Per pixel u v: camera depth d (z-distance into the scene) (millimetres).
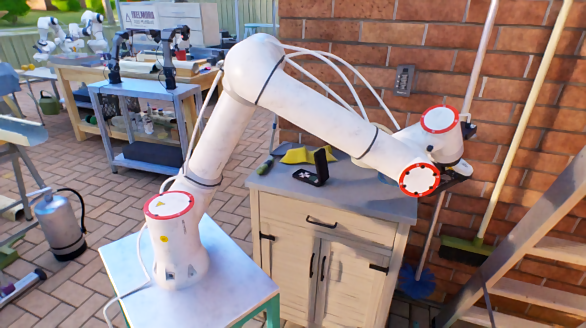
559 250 884
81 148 3358
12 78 3085
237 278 800
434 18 1101
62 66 3070
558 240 924
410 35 1152
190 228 735
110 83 2555
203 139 772
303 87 573
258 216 1285
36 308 1613
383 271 1168
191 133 2845
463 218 1383
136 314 703
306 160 1318
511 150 1138
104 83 2558
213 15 4543
